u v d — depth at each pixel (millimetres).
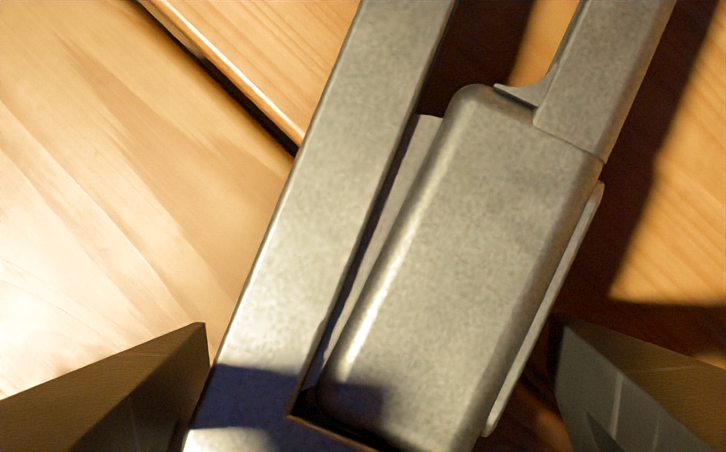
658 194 152
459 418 124
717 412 96
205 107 156
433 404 124
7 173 157
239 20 155
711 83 151
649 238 152
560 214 126
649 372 111
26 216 157
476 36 153
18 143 157
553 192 126
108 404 106
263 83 155
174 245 156
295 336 125
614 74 128
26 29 157
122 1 157
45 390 109
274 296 125
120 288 156
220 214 155
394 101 128
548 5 153
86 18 157
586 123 127
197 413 124
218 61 156
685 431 94
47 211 157
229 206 155
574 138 127
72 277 157
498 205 126
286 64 155
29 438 94
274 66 155
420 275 125
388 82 128
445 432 123
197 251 156
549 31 153
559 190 126
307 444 124
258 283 126
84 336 157
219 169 156
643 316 152
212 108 156
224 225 155
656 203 152
